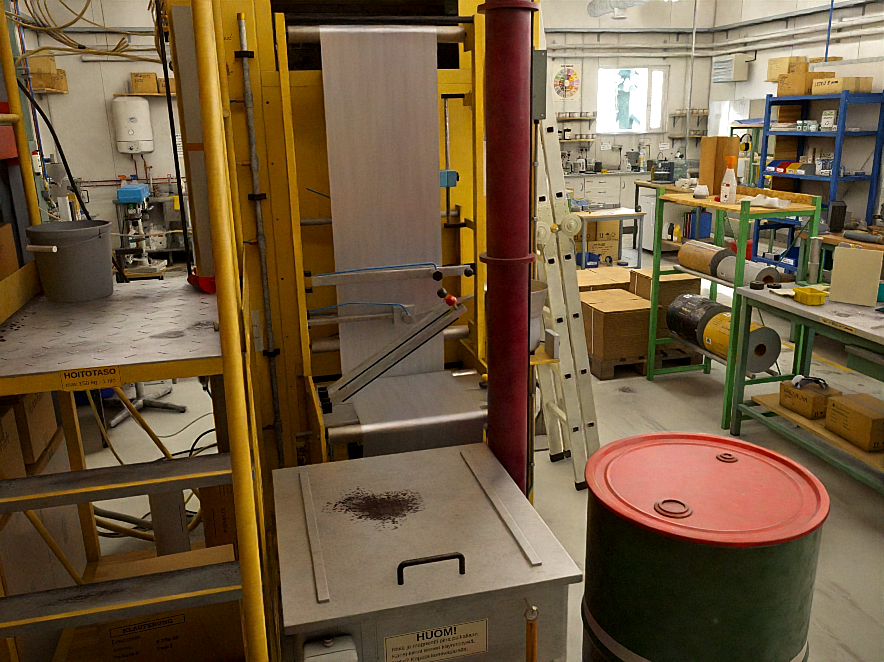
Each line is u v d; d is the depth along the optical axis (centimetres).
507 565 143.5
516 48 164.8
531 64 171.4
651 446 212.6
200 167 238.9
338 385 230.1
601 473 197.5
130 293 225.0
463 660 141.0
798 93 600.9
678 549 168.2
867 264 354.1
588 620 199.4
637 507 180.2
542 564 143.6
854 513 338.5
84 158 966.7
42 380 155.9
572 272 332.8
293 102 244.3
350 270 235.9
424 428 213.6
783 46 988.1
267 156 246.9
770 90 1020.1
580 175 1069.0
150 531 338.5
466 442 219.5
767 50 1018.8
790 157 656.9
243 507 124.5
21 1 864.4
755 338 426.5
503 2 160.6
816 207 405.3
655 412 457.3
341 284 237.2
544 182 318.4
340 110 228.9
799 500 181.5
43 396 249.1
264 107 242.5
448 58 307.1
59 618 145.1
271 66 239.8
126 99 921.1
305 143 248.6
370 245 242.3
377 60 227.6
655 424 439.8
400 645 136.5
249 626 122.6
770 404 408.1
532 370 290.7
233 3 232.3
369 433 209.9
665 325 524.5
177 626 196.1
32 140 614.0
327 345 247.9
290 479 180.0
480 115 233.7
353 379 231.1
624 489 188.9
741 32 1068.0
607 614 188.0
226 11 232.4
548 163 316.6
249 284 256.5
